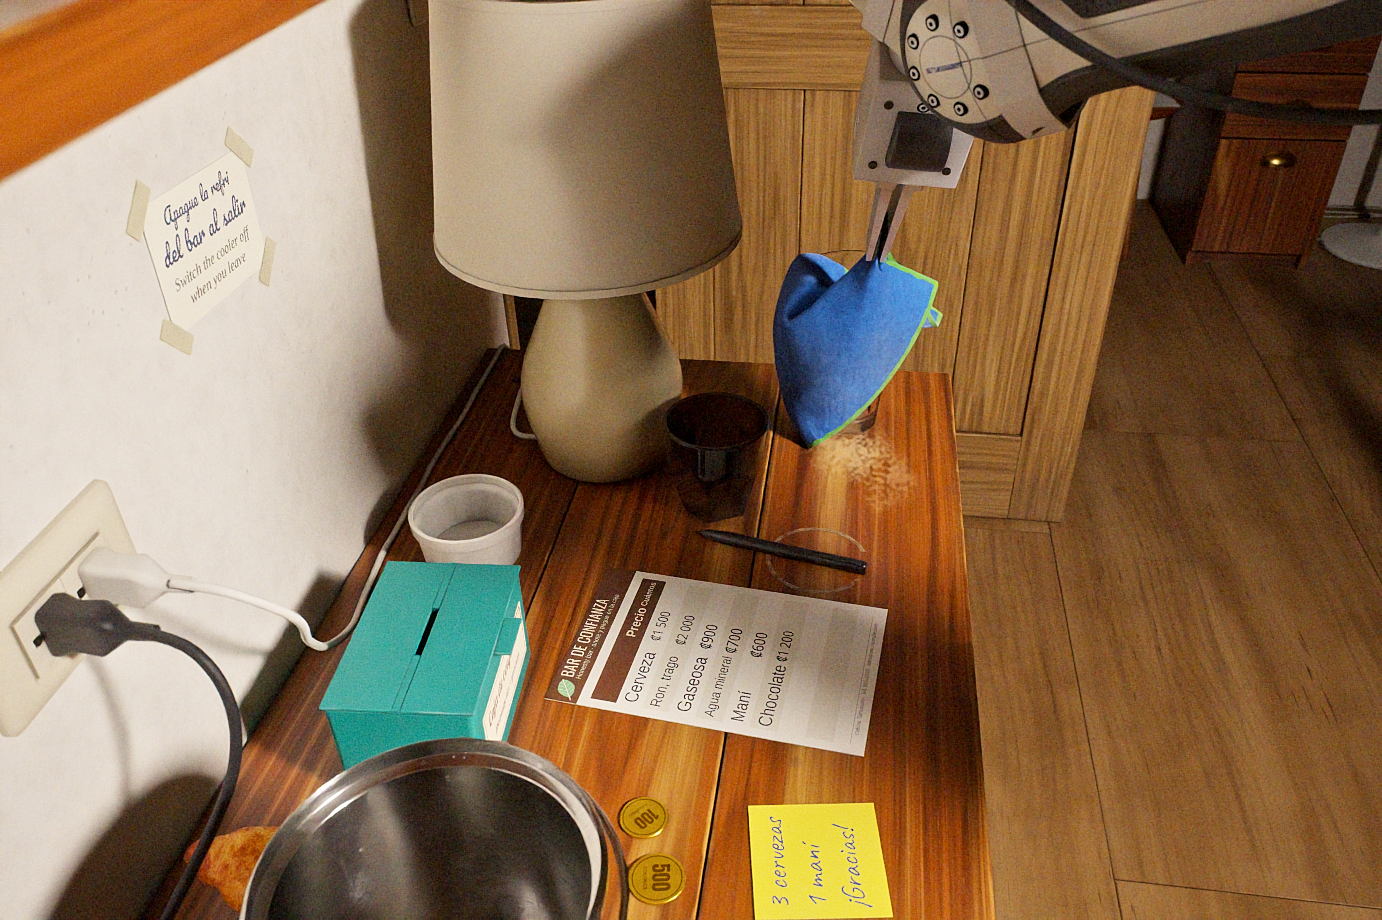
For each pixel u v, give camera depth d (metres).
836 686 0.748
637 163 0.736
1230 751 1.772
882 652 0.775
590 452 0.911
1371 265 3.182
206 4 0.256
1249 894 1.565
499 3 0.685
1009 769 1.752
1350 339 2.853
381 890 0.541
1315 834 1.642
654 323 0.903
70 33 0.213
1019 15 0.478
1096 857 1.618
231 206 0.664
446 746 0.519
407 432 0.959
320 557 0.812
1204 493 2.331
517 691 0.739
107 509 0.558
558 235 0.749
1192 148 3.227
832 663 0.766
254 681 0.730
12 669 0.500
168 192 0.603
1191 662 1.933
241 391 0.691
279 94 0.712
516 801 0.524
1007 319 2.015
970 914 0.609
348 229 0.822
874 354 0.900
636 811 0.667
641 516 0.908
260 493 0.722
